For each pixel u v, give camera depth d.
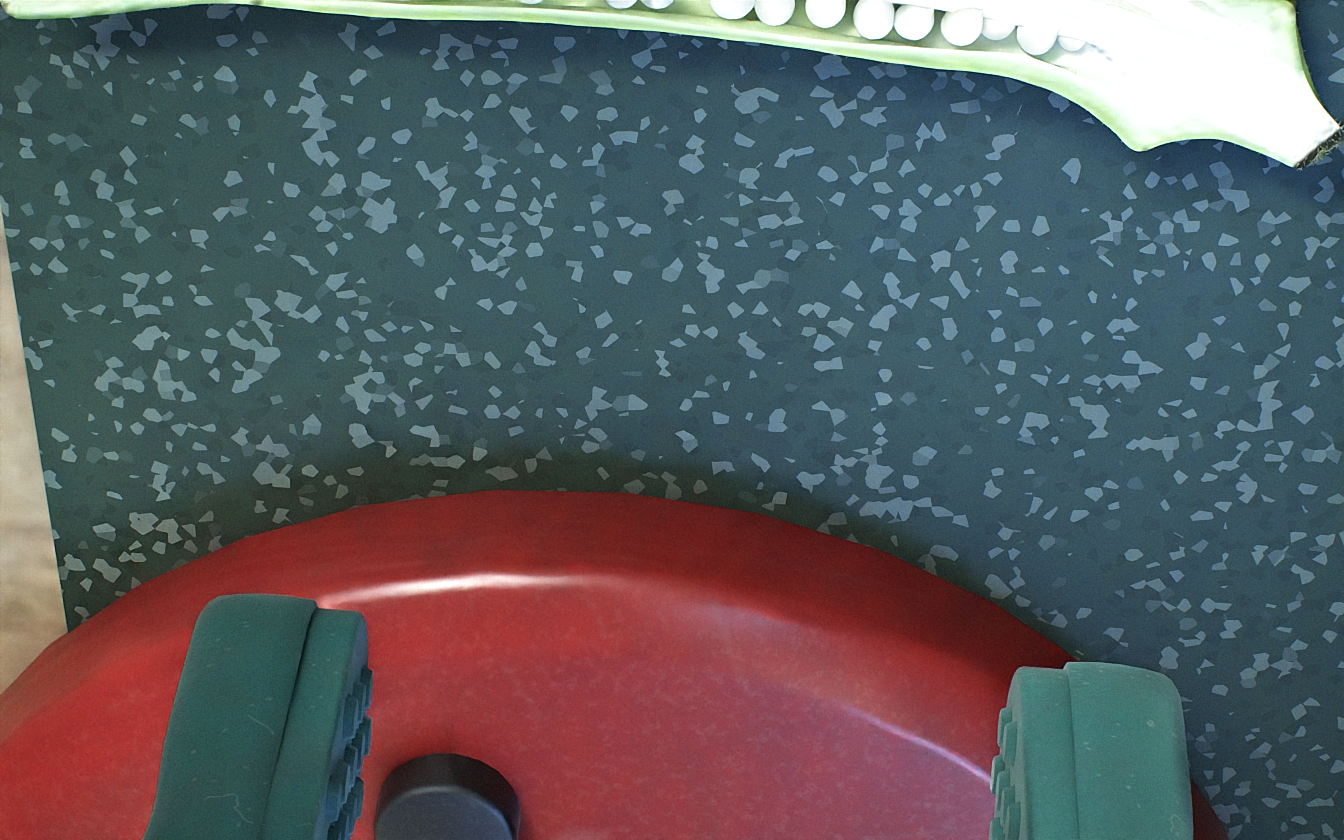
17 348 0.387
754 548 0.391
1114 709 0.236
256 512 0.399
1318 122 0.348
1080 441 0.388
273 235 0.376
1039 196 0.368
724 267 0.376
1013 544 0.397
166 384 0.389
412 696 0.391
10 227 0.377
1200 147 0.364
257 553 0.398
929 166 0.367
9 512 0.401
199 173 0.372
